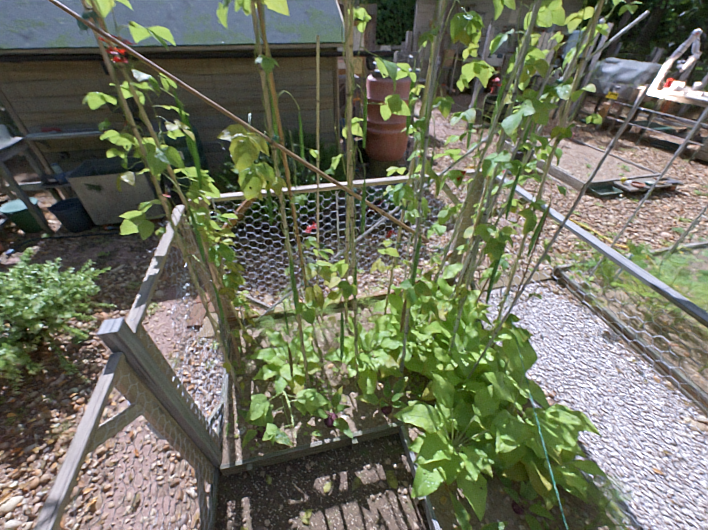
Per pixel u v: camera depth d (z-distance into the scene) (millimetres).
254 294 2384
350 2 829
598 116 981
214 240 1493
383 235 2998
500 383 1322
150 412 928
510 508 1278
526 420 1428
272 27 2870
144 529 1291
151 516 1320
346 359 1704
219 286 1825
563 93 919
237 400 1643
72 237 3001
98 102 887
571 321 2153
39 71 2609
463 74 873
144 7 2807
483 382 1443
